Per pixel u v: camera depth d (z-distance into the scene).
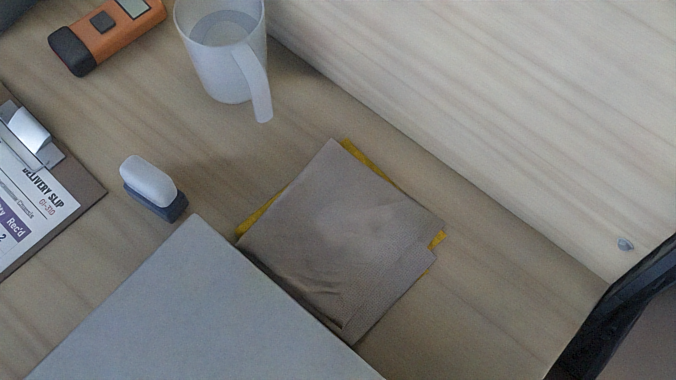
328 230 0.741
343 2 0.673
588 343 0.909
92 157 0.782
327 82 0.819
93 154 0.783
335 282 0.719
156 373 0.650
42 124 0.794
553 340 0.705
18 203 0.756
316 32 0.755
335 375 0.649
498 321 0.713
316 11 0.722
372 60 0.718
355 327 0.705
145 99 0.810
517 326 0.711
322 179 0.761
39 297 0.722
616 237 0.652
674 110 0.484
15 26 0.848
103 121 0.799
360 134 0.793
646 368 0.636
